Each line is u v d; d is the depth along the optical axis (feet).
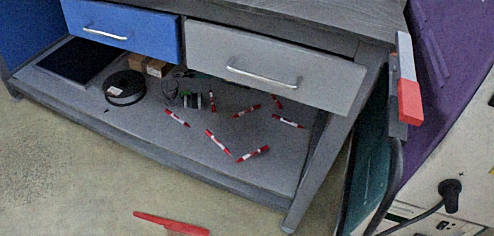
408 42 1.187
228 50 1.848
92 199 3.375
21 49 4.977
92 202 3.343
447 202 1.423
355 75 1.561
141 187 3.568
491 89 1.071
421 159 1.584
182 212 3.336
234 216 3.322
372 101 3.470
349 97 1.669
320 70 1.647
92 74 4.367
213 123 3.751
